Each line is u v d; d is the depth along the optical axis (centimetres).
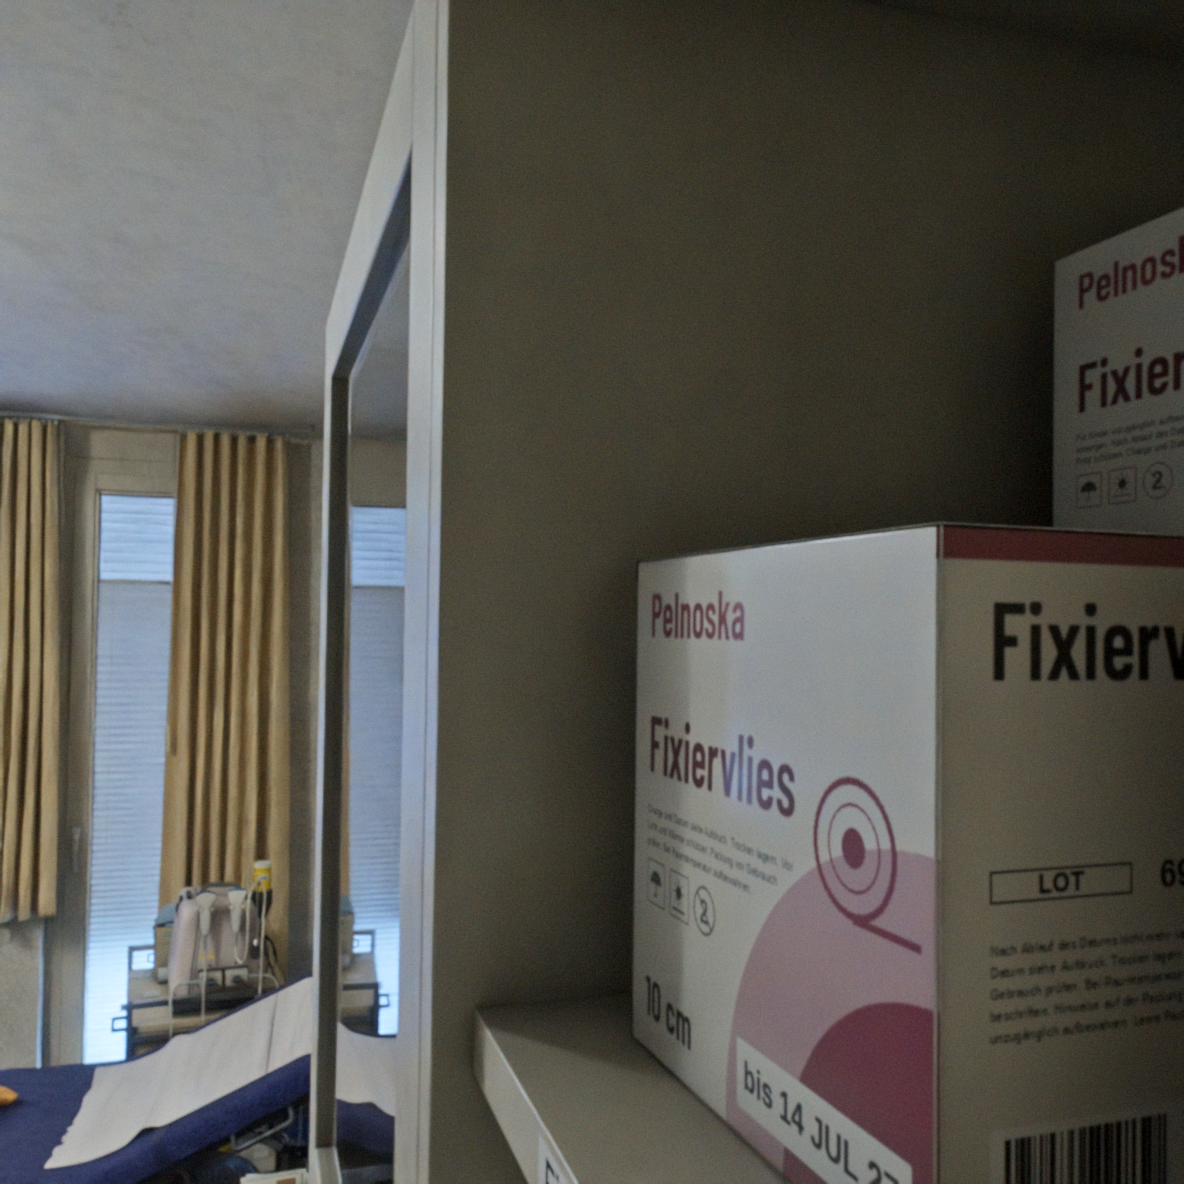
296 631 413.4
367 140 164.6
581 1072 26.6
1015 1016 17.9
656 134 33.0
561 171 32.1
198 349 293.6
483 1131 30.9
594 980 31.9
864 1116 19.1
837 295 34.7
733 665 23.9
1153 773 18.9
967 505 36.0
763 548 22.9
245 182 181.1
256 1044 271.6
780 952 21.8
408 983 34.7
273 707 394.8
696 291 33.3
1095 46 37.8
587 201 32.3
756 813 22.8
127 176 179.6
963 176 36.1
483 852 31.1
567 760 31.8
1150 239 30.3
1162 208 38.5
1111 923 18.5
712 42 33.6
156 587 408.2
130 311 258.3
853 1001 19.5
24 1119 263.5
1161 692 19.0
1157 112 38.5
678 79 33.3
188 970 331.4
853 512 34.7
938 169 35.9
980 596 17.8
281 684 396.0
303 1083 244.6
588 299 32.3
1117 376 31.2
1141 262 30.5
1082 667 18.5
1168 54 38.2
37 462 373.4
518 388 31.6
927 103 35.8
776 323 34.1
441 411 31.0
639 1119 24.1
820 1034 20.5
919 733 17.9
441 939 30.7
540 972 31.5
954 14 35.8
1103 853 18.5
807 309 34.4
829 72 34.8
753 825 22.9
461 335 31.2
